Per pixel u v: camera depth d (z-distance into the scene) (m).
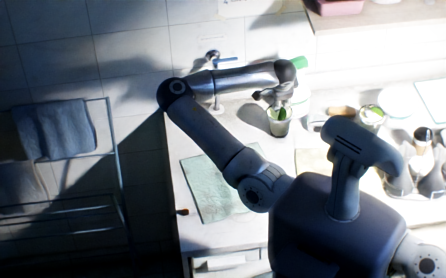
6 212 2.616
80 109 2.441
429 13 2.212
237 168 1.786
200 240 2.196
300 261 1.601
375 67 2.623
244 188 1.790
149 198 2.975
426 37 2.572
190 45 2.452
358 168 1.492
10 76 2.430
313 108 2.583
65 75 2.464
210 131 1.825
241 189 1.801
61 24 2.314
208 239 2.198
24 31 2.310
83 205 2.949
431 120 2.524
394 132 2.488
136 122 2.666
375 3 2.254
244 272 2.390
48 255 3.142
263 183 1.765
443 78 2.673
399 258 1.611
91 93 2.537
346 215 1.616
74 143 2.549
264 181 1.762
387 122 2.481
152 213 3.045
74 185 2.857
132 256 2.672
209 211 2.267
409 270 1.600
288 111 2.439
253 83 1.943
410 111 2.437
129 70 2.490
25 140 2.501
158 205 3.014
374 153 1.464
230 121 2.549
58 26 2.318
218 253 2.286
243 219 2.247
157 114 2.653
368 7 2.239
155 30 2.387
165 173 2.882
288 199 1.679
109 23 2.340
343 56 2.582
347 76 2.633
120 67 2.475
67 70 2.450
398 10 2.226
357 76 2.640
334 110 2.524
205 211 2.267
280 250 1.727
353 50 2.569
